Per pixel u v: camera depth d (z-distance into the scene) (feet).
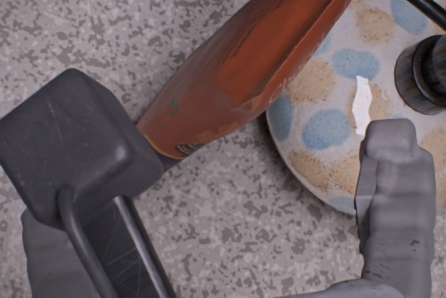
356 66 1.727
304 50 1.291
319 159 1.747
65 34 1.815
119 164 0.731
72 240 0.708
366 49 1.735
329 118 1.724
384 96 1.725
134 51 1.850
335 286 0.980
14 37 1.785
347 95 1.721
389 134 1.184
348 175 1.742
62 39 1.811
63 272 1.094
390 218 1.086
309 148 1.749
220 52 1.350
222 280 1.835
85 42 1.824
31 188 0.739
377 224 1.084
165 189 1.828
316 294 0.903
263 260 1.866
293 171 1.814
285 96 1.762
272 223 1.882
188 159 1.850
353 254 1.923
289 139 1.773
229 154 1.877
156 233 1.811
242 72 1.273
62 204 0.712
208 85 1.315
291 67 1.284
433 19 1.580
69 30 1.818
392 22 1.758
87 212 0.762
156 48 1.864
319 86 1.729
